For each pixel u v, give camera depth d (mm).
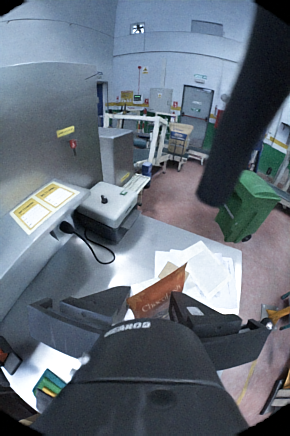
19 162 261
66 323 54
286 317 763
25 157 272
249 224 1325
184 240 574
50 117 285
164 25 1768
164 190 2331
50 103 261
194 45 2079
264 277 1200
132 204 537
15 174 262
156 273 466
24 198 310
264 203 1106
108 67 3323
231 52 1749
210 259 505
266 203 1107
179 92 3435
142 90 3825
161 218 1857
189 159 3480
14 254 195
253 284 1160
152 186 2399
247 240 1568
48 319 55
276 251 1453
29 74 159
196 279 446
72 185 357
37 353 218
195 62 2519
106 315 65
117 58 3159
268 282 1144
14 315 285
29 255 369
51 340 52
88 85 333
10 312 287
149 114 4351
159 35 2139
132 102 4250
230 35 1263
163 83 3364
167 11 1221
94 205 482
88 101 371
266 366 436
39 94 218
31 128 252
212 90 2987
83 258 491
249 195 1092
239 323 56
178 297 121
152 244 555
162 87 3472
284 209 2228
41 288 383
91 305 73
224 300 383
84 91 334
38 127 268
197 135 4243
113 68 3495
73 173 458
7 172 239
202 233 1695
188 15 1172
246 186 1142
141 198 1950
